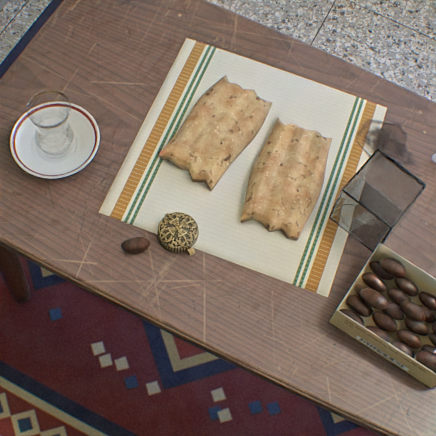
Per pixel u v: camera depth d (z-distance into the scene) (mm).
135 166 1003
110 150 1011
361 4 1723
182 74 1072
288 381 892
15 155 975
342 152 1033
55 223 960
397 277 939
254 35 1112
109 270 938
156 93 1056
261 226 977
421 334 913
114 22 1107
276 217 963
